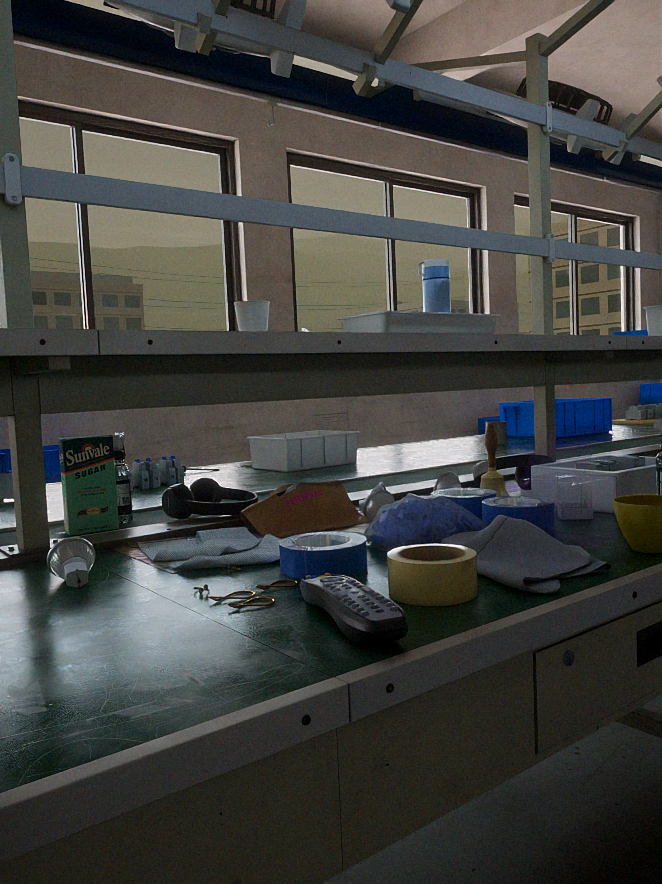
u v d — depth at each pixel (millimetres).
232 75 2120
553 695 823
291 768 609
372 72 1508
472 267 6843
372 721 662
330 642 721
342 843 645
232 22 1322
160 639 751
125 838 522
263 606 849
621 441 2684
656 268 2222
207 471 2281
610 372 2111
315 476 2040
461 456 2401
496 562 947
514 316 7041
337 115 2344
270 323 5367
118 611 854
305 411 5583
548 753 824
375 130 5915
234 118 5133
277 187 5367
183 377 1299
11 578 1032
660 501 1071
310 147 5533
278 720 575
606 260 2060
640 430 3144
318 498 1337
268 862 598
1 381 1116
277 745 575
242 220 1348
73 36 1844
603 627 879
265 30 1364
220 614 826
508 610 796
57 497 1840
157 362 1268
